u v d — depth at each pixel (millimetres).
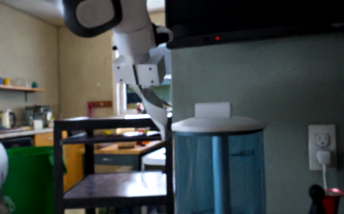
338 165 722
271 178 768
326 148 725
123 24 525
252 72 786
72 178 3865
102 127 1402
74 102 4406
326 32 648
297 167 749
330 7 637
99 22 485
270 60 772
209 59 821
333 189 654
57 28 4508
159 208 2602
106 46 4254
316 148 732
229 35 702
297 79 752
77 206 1392
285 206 757
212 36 714
